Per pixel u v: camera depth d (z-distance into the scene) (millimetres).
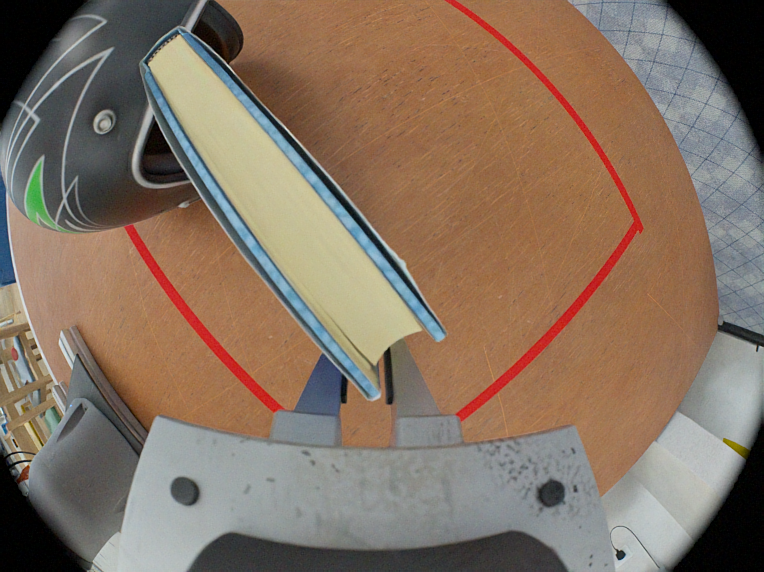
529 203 276
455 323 292
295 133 261
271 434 65
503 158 268
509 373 302
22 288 269
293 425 68
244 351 293
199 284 281
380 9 236
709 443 194
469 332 294
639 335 304
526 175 271
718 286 295
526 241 281
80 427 208
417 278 285
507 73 252
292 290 67
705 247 286
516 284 288
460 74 253
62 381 297
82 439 196
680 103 182
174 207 213
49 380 686
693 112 163
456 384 303
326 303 72
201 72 60
